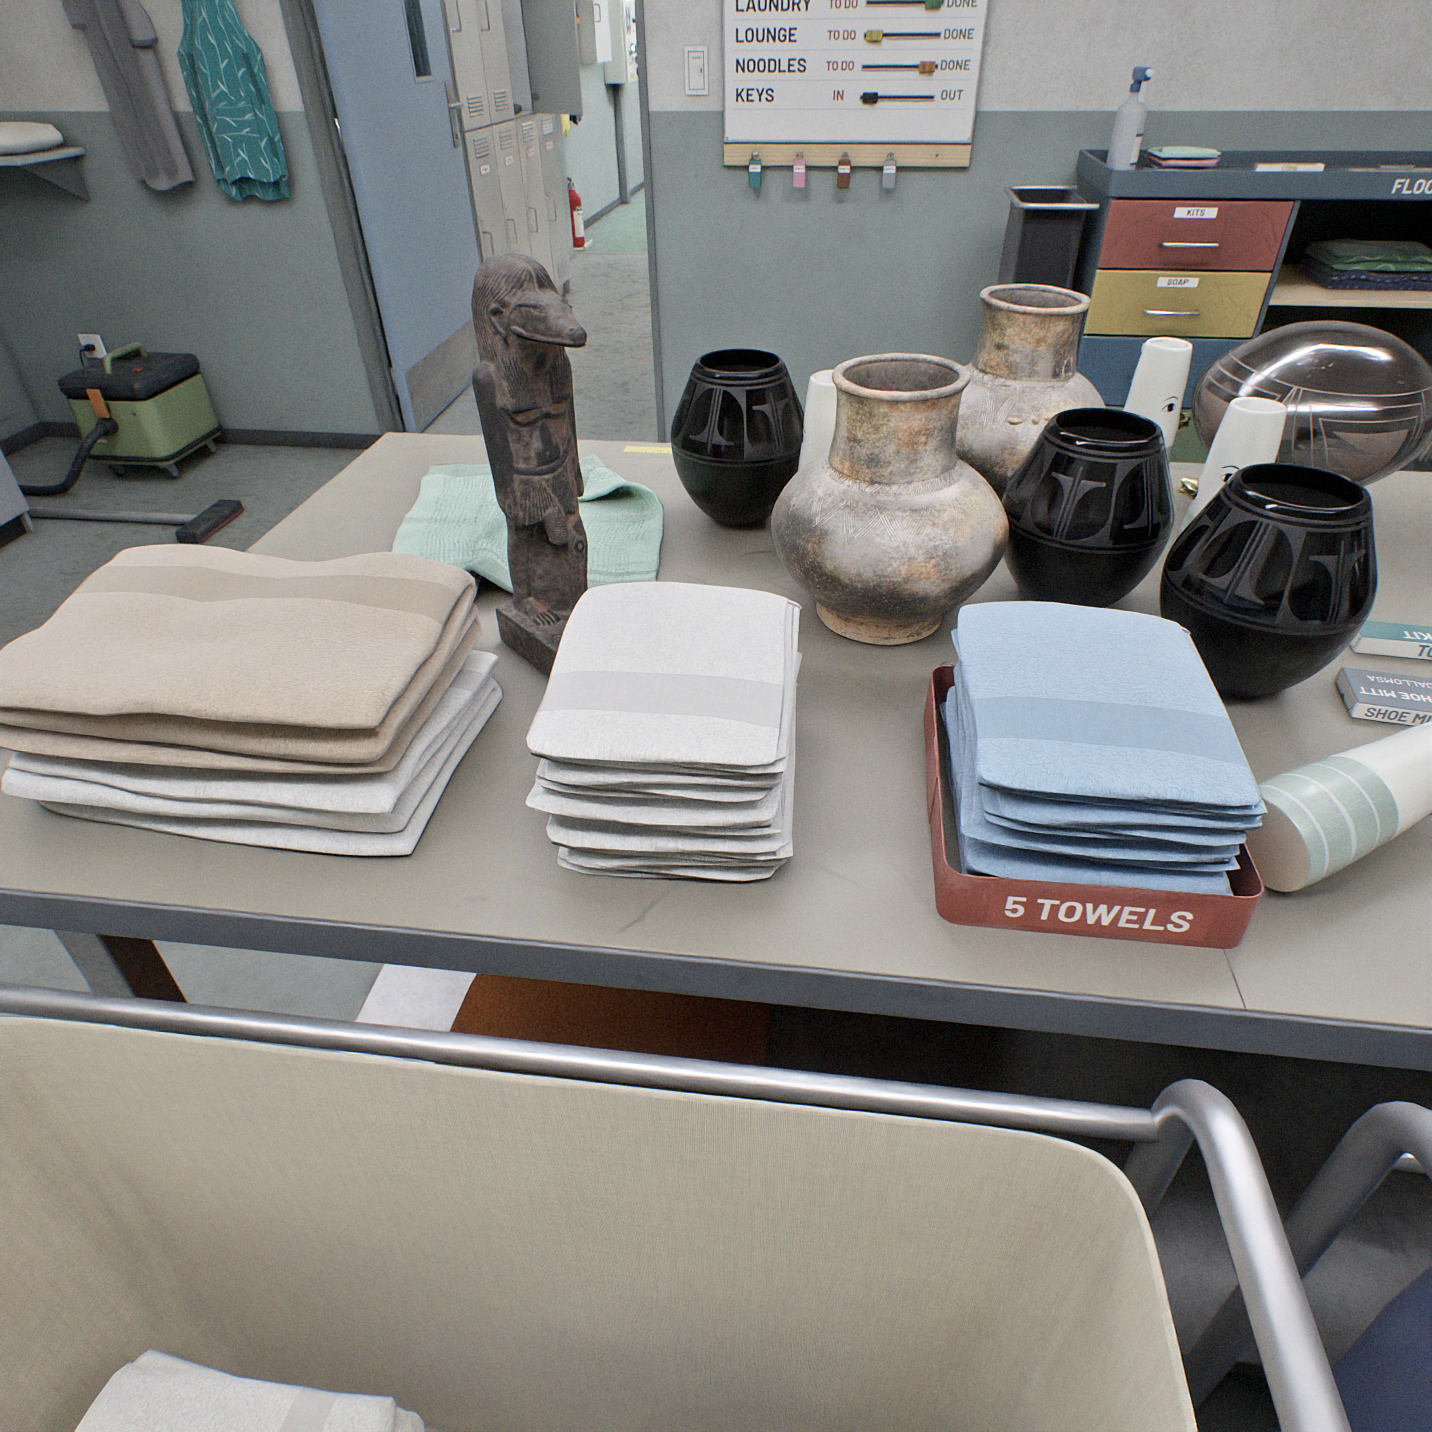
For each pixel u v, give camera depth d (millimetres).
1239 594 699
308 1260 747
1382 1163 504
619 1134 562
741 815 581
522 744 745
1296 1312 388
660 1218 624
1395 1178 1060
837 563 773
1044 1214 552
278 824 654
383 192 3322
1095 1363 529
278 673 603
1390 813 587
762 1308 684
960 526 768
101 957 751
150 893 620
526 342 673
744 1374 757
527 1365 804
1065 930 583
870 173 2848
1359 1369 569
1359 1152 510
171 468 3344
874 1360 715
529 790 700
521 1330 766
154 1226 741
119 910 620
